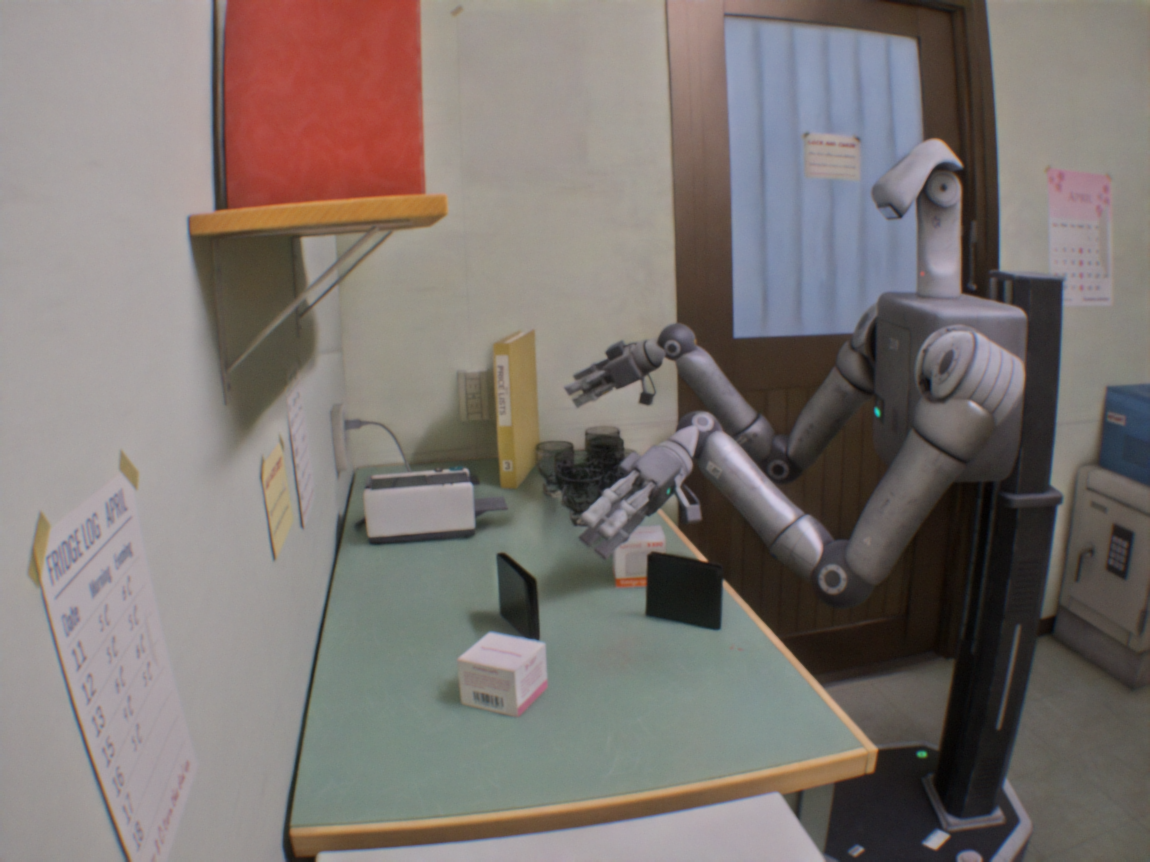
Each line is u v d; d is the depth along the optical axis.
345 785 0.801
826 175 2.155
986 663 1.307
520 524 1.573
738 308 2.190
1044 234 2.244
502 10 1.846
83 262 0.400
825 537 1.179
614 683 1.001
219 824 0.542
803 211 2.165
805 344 2.229
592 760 0.845
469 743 0.881
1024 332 1.106
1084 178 2.233
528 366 1.888
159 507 0.518
